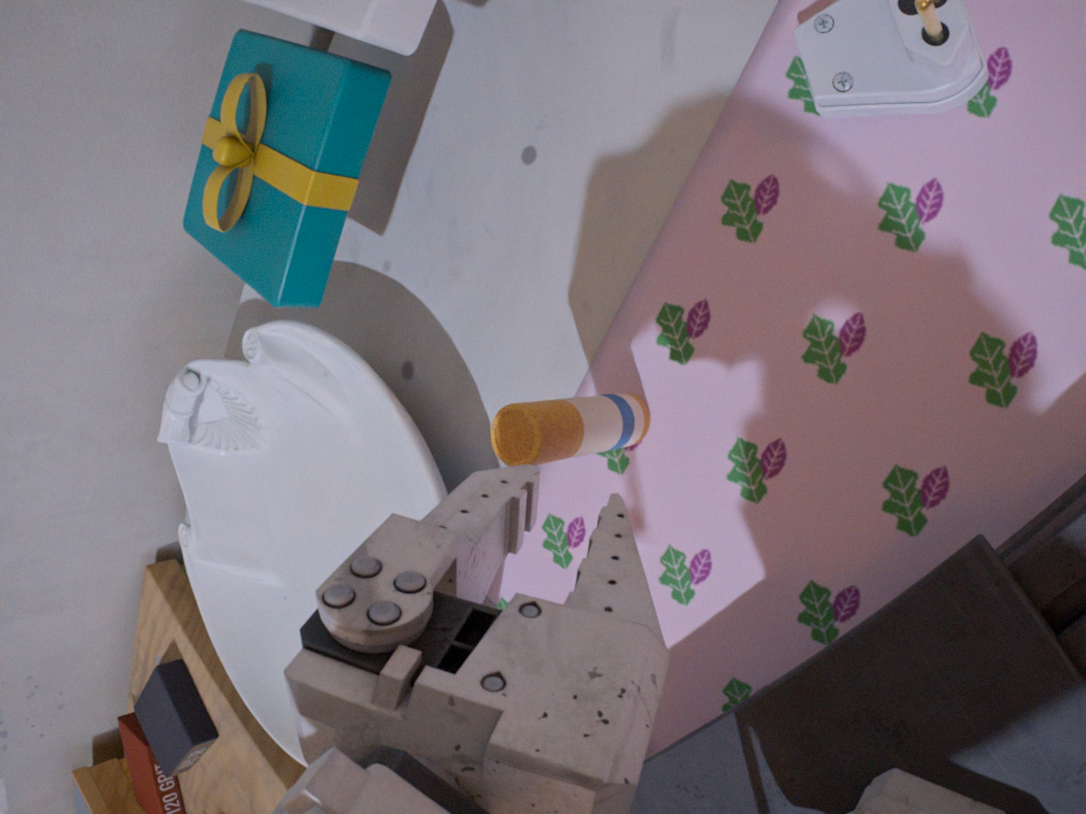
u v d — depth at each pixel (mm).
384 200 354
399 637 130
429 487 284
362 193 364
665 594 276
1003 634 162
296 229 277
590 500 293
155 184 378
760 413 248
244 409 409
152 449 493
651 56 260
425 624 138
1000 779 161
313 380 351
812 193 229
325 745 124
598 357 286
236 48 303
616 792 109
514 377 312
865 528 227
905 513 219
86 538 490
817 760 195
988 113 191
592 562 167
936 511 213
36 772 585
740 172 244
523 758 109
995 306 197
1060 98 176
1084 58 170
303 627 135
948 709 171
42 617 494
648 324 271
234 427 417
